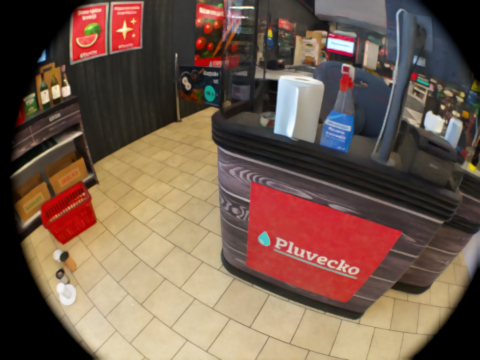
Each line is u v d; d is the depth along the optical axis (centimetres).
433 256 75.8
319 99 57.0
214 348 72.9
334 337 77.2
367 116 93.3
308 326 84.0
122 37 165.9
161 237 126.8
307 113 57.6
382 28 157.4
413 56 39.6
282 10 416.7
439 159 42.5
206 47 337.5
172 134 259.7
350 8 158.2
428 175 46.2
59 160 142.5
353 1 150.5
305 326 84.1
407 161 52.4
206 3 284.4
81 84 147.8
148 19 183.1
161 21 200.8
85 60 140.0
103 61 160.2
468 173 52.5
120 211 141.2
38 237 99.9
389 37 50.5
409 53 39.4
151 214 142.9
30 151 106.5
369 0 140.4
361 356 65.2
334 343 74.3
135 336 69.8
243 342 76.9
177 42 277.3
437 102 80.6
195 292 98.1
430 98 80.9
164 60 235.6
